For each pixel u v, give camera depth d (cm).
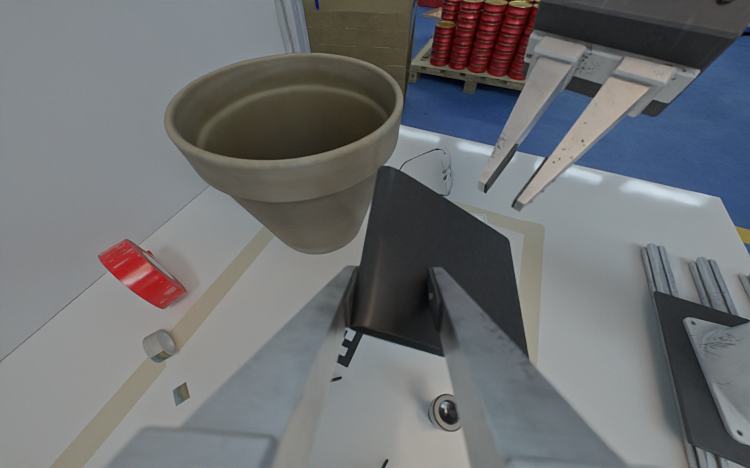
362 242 42.6
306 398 5.9
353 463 26.2
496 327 7.8
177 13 36.9
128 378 30.7
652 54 14.2
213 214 46.2
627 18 13.6
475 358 6.5
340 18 154.9
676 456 26.6
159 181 41.9
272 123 38.9
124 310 35.6
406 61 179.8
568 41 16.1
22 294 31.6
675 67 13.9
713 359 28.3
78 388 30.0
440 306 9.7
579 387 30.3
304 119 40.3
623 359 32.1
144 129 37.7
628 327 34.5
